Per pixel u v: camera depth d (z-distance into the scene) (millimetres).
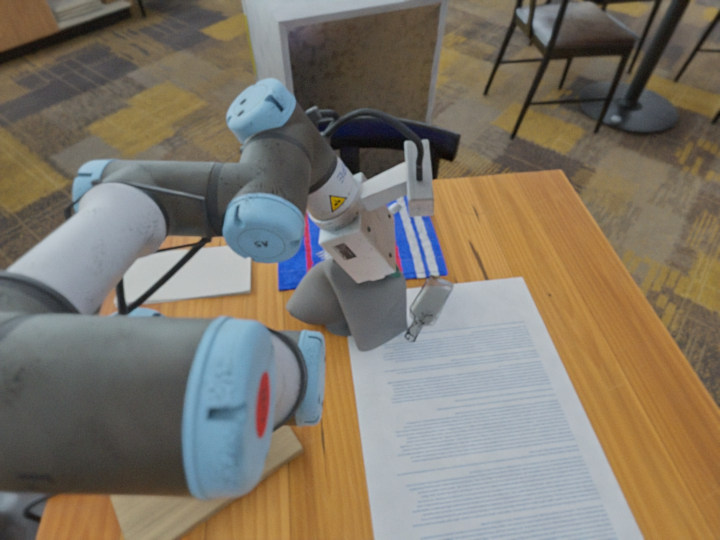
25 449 163
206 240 359
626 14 3228
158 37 2925
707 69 2717
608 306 699
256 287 717
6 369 168
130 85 2537
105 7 2959
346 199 465
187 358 172
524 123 2329
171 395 164
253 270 739
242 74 2627
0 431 162
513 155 2154
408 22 1221
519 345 654
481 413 588
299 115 404
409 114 1451
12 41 2609
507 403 597
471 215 827
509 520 509
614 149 2192
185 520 492
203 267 736
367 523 506
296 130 396
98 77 2590
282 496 523
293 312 637
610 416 588
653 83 2604
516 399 601
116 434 162
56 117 2326
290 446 543
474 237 791
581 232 801
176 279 720
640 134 2275
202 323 190
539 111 2403
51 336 179
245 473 173
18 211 1878
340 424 578
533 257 763
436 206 841
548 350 649
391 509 515
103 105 2402
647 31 2490
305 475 538
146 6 3242
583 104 2411
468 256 763
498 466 546
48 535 496
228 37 2934
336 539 496
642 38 2522
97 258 275
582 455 556
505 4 3324
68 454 163
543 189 875
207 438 162
